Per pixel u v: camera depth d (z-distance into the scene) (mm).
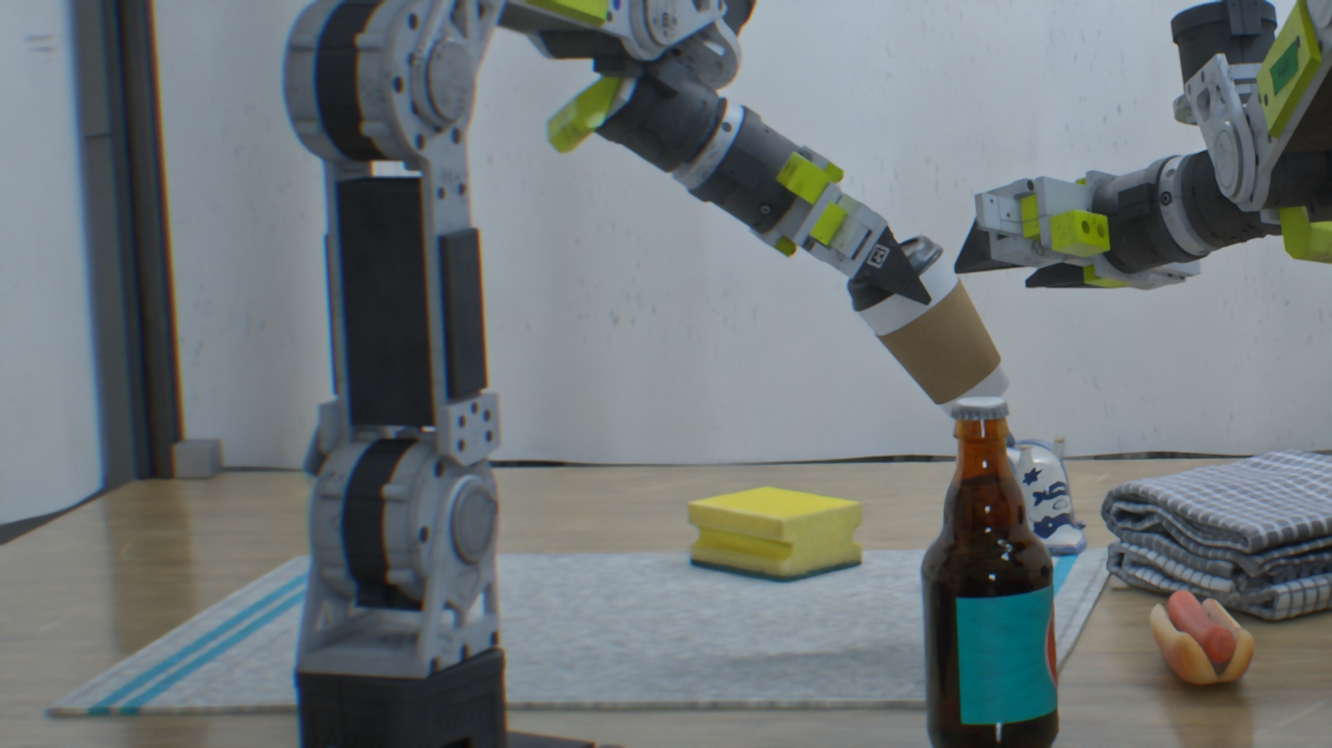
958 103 2845
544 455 2929
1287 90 1925
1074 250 2109
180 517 2742
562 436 2919
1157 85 2836
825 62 2846
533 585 2441
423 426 1911
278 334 2919
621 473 2860
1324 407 2860
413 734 1882
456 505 1900
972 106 2841
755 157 2171
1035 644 1971
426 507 1890
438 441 1899
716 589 2410
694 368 2877
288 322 2912
